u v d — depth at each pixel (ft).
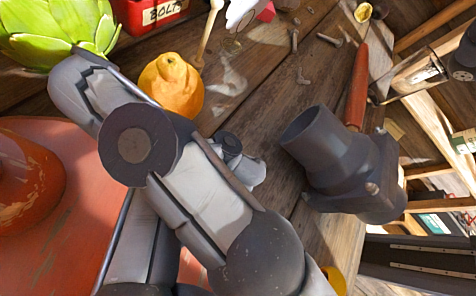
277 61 1.154
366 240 2.260
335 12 1.910
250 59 1.046
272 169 0.868
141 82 0.557
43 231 0.388
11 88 0.523
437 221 3.842
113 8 0.685
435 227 3.984
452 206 3.072
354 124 1.100
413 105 2.481
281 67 1.154
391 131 3.317
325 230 0.892
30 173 0.320
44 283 0.361
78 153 0.465
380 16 2.391
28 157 0.325
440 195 3.812
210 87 0.859
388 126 3.276
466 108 2.923
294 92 1.130
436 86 2.966
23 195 0.307
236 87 0.931
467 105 2.890
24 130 0.427
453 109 3.036
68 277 0.383
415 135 3.704
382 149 0.709
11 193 0.296
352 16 2.127
